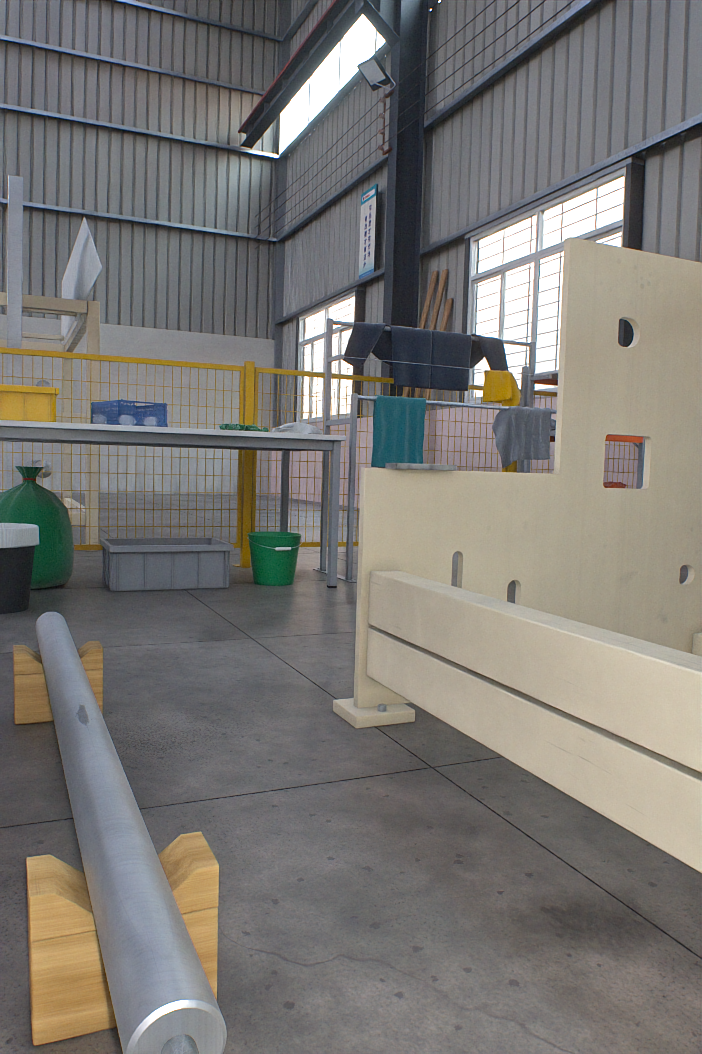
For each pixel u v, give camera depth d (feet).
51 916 2.644
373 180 40.064
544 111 27.359
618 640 3.904
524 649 4.419
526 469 17.025
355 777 5.163
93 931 2.710
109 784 3.318
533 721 4.344
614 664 3.765
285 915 3.533
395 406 14.223
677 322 7.379
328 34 37.144
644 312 7.205
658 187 22.620
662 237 22.503
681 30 21.699
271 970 3.135
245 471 15.350
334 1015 2.881
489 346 16.311
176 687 7.109
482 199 30.984
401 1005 2.947
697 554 7.736
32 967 2.634
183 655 8.304
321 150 46.565
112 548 12.062
